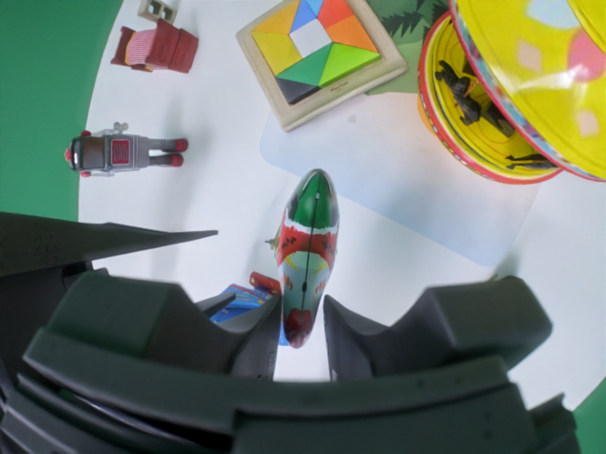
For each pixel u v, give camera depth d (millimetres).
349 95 258
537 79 81
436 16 217
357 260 320
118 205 485
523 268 244
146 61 269
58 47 317
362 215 307
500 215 243
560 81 73
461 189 256
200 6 321
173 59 309
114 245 90
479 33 90
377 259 311
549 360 239
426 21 223
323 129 298
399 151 273
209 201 384
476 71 109
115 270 547
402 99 258
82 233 77
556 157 97
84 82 432
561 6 54
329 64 253
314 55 254
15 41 214
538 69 78
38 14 225
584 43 55
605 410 152
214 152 363
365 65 251
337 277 334
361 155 289
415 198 277
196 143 372
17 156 344
